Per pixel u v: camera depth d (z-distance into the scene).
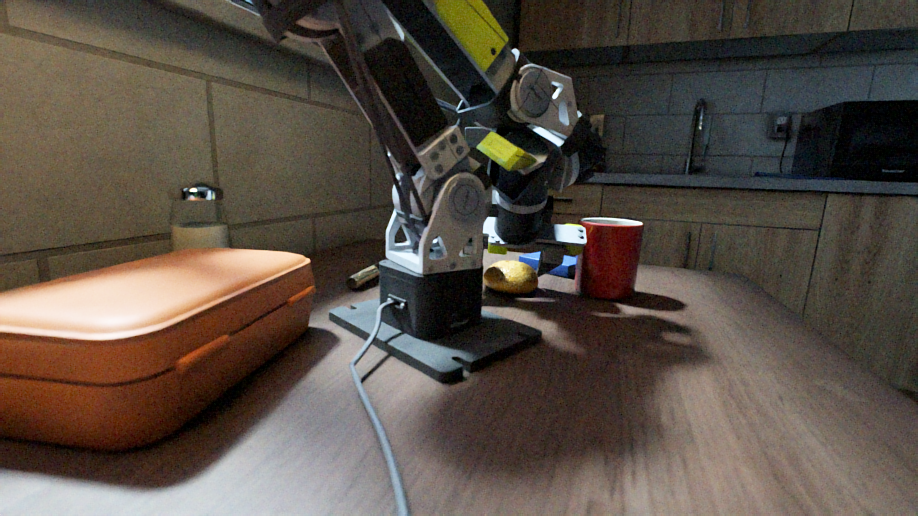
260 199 0.661
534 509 0.197
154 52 0.490
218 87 0.573
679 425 0.267
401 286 0.373
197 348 0.248
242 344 0.292
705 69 2.087
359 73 0.293
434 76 1.235
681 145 2.179
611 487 0.212
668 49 1.937
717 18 1.765
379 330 0.383
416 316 0.362
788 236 1.604
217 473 0.214
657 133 2.207
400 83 0.321
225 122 0.588
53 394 0.216
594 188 1.814
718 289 0.595
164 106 0.507
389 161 0.327
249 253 0.384
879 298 1.542
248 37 0.596
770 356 0.375
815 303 1.612
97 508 0.190
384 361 0.342
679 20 1.812
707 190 1.670
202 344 0.252
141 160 0.488
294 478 0.212
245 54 0.609
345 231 0.886
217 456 0.226
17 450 0.226
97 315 0.221
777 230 1.613
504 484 0.212
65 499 0.194
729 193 1.646
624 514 0.196
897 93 1.859
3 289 0.386
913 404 0.301
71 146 0.424
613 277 0.517
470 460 0.229
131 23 0.464
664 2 1.819
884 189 1.453
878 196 1.492
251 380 0.306
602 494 0.208
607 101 2.262
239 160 0.617
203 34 0.545
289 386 0.299
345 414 0.268
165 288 0.271
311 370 0.324
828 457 0.241
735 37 1.755
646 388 0.312
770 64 1.995
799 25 1.678
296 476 0.213
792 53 1.940
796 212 1.583
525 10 2.016
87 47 0.428
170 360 0.229
